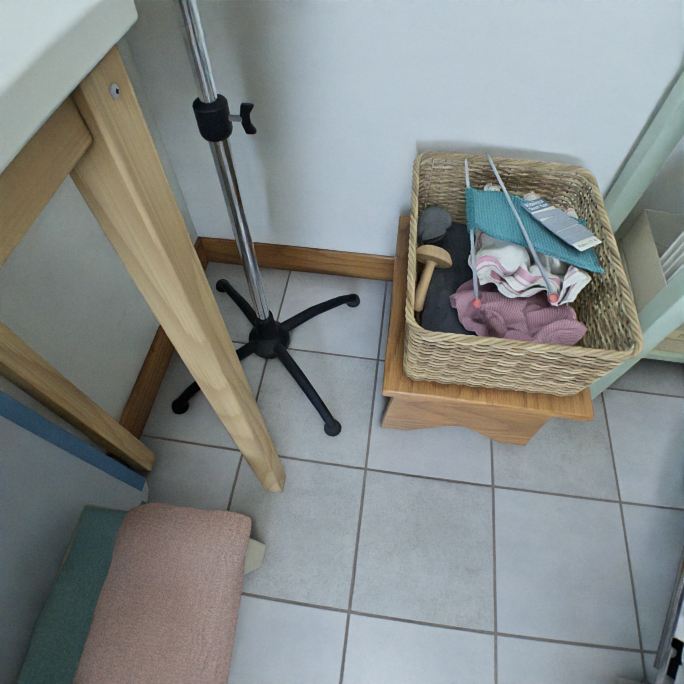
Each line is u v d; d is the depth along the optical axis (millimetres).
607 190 805
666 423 907
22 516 537
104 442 710
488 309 618
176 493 838
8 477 515
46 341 613
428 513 818
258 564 730
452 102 712
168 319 337
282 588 752
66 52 153
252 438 565
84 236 666
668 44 587
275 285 1106
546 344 535
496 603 739
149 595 515
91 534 571
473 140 764
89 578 544
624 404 931
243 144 840
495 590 749
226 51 693
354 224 978
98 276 714
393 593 748
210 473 859
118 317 786
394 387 680
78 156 193
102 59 187
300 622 725
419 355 605
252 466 692
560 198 770
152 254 271
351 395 946
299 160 854
